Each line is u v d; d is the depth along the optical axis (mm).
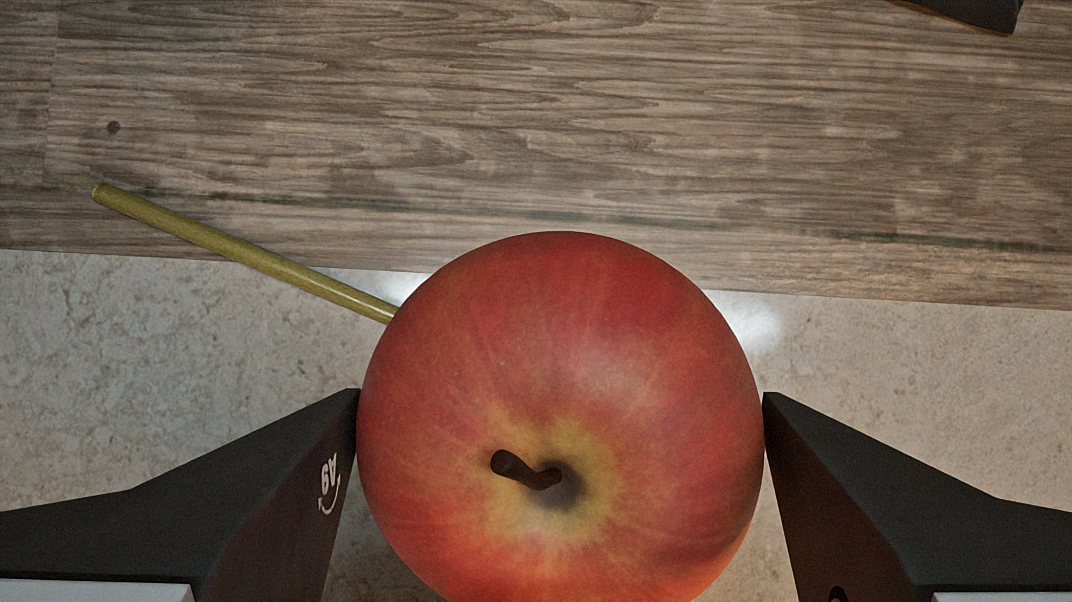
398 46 319
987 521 85
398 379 115
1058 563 77
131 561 78
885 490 93
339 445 121
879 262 323
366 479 120
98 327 309
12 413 306
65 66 312
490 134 318
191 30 315
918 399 323
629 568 112
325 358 313
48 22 312
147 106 313
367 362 314
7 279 309
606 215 319
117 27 314
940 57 329
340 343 314
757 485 121
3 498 304
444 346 113
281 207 313
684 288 120
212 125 313
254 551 87
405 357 115
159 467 308
